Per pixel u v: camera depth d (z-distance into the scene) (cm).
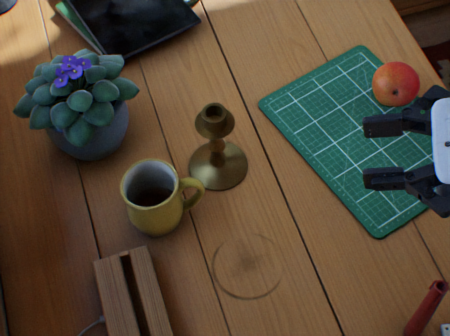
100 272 88.4
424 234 93.8
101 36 112.7
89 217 97.0
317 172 99.3
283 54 112.2
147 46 111.5
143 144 103.4
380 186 66.0
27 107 94.4
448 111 65.6
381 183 65.3
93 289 91.0
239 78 109.7
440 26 215.0
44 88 92.9
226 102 107.2
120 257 89.8
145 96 108.4
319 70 109.7
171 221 91.3
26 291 91.2
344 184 98.1
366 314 87.9
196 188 90.4
